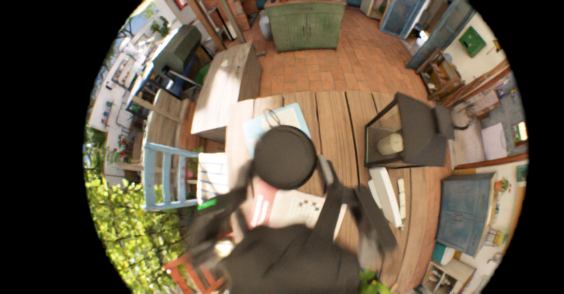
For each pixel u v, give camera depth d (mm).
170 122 719
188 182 839
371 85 1240
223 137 988
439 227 892
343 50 1342
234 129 419
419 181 367
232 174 396
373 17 1521
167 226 461
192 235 50
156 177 544
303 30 978
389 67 1290
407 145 182
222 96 776
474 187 457
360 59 1311
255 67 1096
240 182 94
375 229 63
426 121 157
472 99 637
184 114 842
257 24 1566
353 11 1621
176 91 1113
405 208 356
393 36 1446
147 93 1261
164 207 358
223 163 636
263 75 1303
